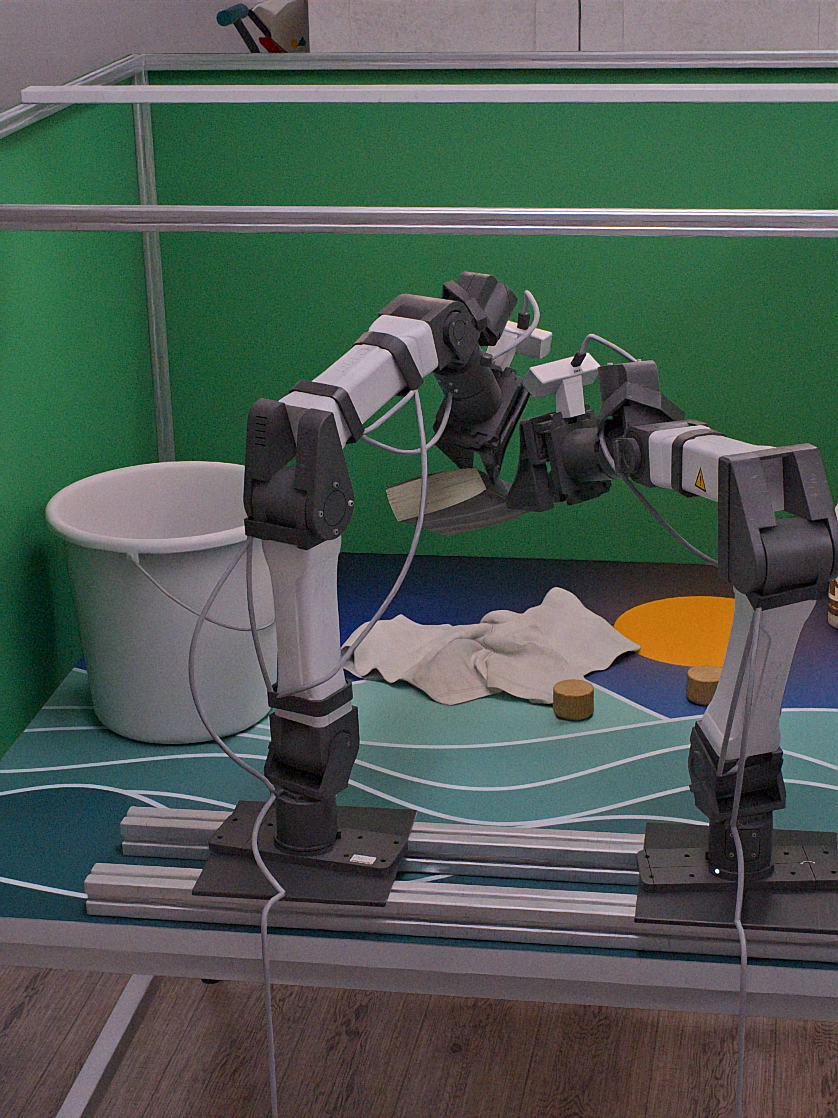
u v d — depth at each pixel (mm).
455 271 2905
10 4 5598
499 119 2819
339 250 2921
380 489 3040
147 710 2454
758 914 1993
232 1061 3143
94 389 2753
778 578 1855
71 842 2260
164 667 2425
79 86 2458
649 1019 3220
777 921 1980
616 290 2877
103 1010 3283
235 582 2409
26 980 3371
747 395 2900
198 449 3064
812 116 2751
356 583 2964
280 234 2927
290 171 2892
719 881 2034
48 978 3375
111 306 2812
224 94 2404
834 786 2338
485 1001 3279
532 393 2196
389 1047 3167
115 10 5552
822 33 2832
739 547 1865
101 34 5583
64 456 2643
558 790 2346
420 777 2385
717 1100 3020
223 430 3047
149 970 2122
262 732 2509
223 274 2961
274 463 1997
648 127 2791
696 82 2759
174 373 3027
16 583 2486
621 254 2858
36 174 2506
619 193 2829
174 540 2343
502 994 2064
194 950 2092
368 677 2648
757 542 1842
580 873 2145
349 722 2097
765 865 2040
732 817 1980
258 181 2904
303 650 2041
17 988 3349
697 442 1981
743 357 2882
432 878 2167
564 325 2907
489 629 2729
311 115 2859
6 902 2142
